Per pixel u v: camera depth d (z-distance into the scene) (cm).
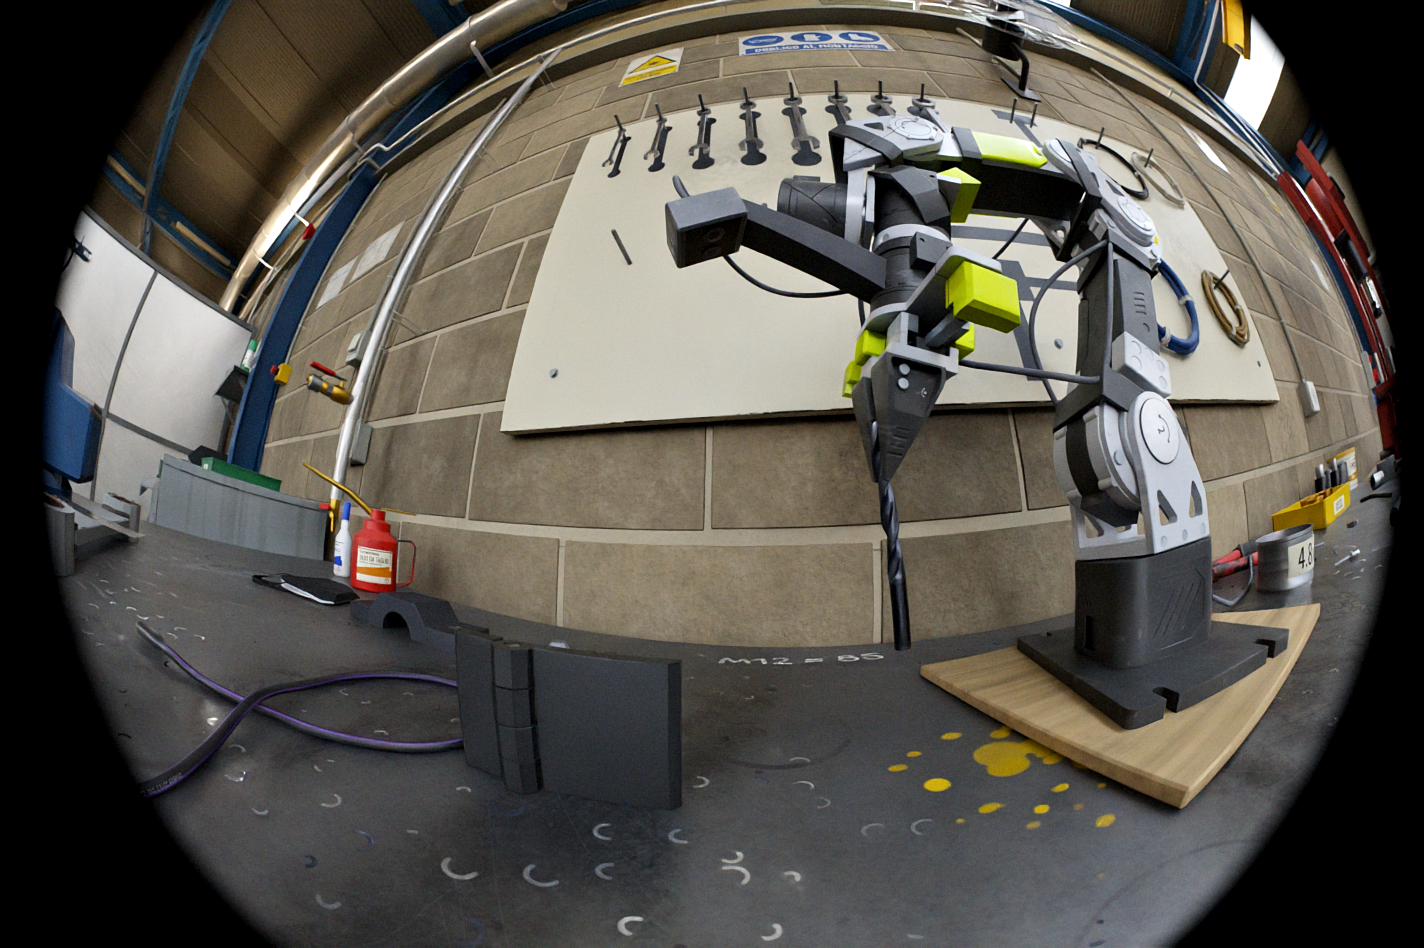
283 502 49.0
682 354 50.7
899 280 20.0
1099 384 14.6
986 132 54.0
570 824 8.1
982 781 8.9
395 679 15.7
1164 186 41.5
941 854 5.7
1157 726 5.6
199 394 92.4
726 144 63.5
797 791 11.0
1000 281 13.4
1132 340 14.0
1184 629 8.9
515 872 5.1
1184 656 7.9
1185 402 33.2
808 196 22.1
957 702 17.2
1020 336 41.8
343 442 51.6
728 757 14.2
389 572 40.7
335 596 26.3
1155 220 40.4
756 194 57.2
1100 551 15.6
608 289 57.0
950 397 42.0
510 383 55.9
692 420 48.7
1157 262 15.8
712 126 66.7
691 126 68.2
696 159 63.5
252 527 39.9
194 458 61.0
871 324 21.9
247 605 14.2
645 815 9.3
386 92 138.5
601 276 58.2
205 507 28.4
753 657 33.3
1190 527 10.3
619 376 51.7
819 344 47.2
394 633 24.3
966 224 48.2
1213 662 5.7
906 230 20.1
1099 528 17.9
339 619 22.3
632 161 67.6
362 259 100.5
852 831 8.0
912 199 19.6
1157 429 12.2
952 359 18.3
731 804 10.3
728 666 30.2
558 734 10.6
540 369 55.3
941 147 21.3
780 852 7.4
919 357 18.4
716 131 65.8
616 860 6.7
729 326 50.5
